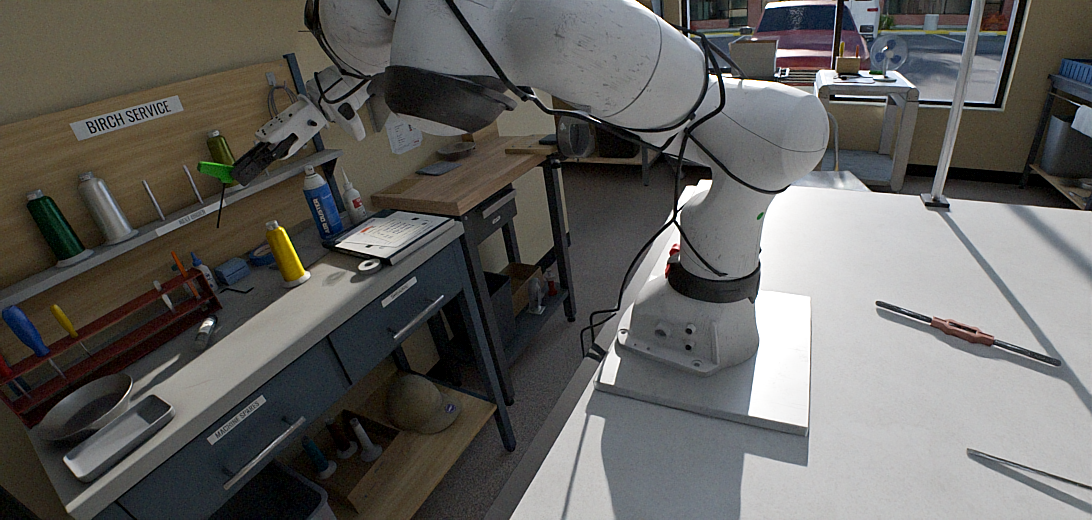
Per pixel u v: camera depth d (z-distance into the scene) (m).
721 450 0.530
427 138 1.671
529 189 2.377
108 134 0.772
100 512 0.501
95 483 0.498
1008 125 2.817
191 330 0.822
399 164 1.566
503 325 1.717
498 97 0.365
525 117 2.251
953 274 0.769
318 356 0.815
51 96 0.700
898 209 1.026
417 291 1.043
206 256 0.985
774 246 0.942
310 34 1.181
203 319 0.814
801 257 0.891
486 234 1.486
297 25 1.141
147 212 0.858
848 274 0.817
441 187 1.406
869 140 3.333
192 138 0.922
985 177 3.041
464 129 0.388
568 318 2.202
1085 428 0.454
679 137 0.512
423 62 0.346
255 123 1.052
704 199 0.544
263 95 1.058
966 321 0.656
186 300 0.861
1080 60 2.381
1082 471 0.411
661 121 0.416
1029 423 0.478
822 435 0.524
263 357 0.721
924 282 0.762
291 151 0.674
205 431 0.629
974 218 0.943
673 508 0.472
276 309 0.860
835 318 0.713
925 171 3.234
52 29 0.682
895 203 1.056
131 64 0.813
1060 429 0.461
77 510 0.467
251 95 1.030
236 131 1.011
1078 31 2.372
